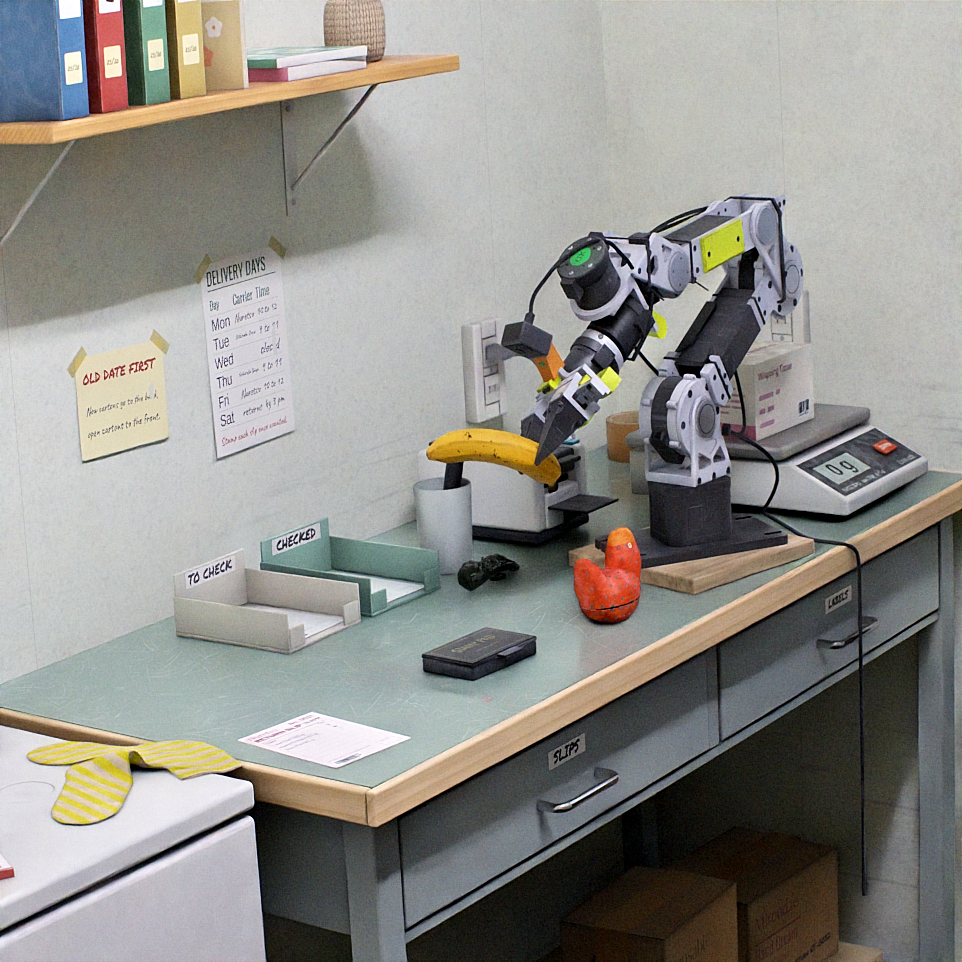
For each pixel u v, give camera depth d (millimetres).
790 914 3503
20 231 2802
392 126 3330
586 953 3305
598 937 3290
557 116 3635
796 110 3545
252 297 3129
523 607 2976
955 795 3594
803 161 3554
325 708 2660
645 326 2950
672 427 3037
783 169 3576
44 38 2572
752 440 3301
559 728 2653
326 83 2892
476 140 3482
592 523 3330
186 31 2717
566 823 2735
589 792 2705
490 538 3289
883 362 3538
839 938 3758
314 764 2493
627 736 2821
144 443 2986
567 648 2810
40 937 2228
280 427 3185
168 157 2989
